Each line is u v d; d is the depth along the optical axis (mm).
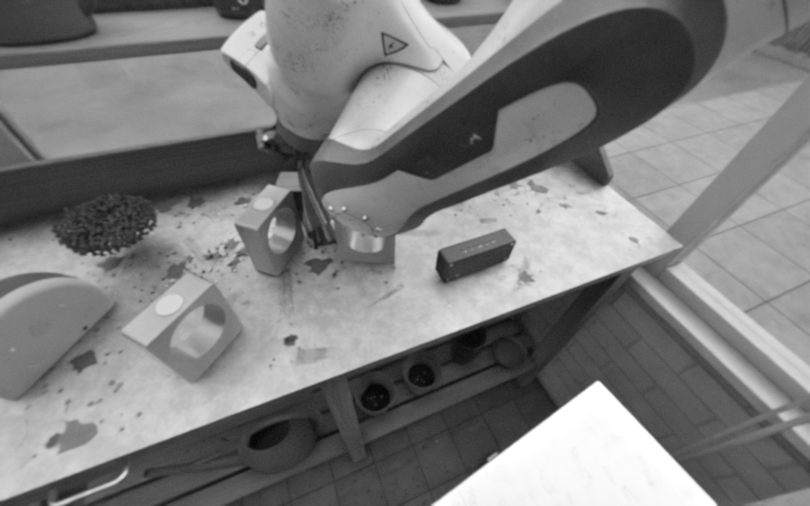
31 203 671
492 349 1280
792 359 669
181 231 684
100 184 694
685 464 887
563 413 564
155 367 503
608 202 793
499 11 611
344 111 256
